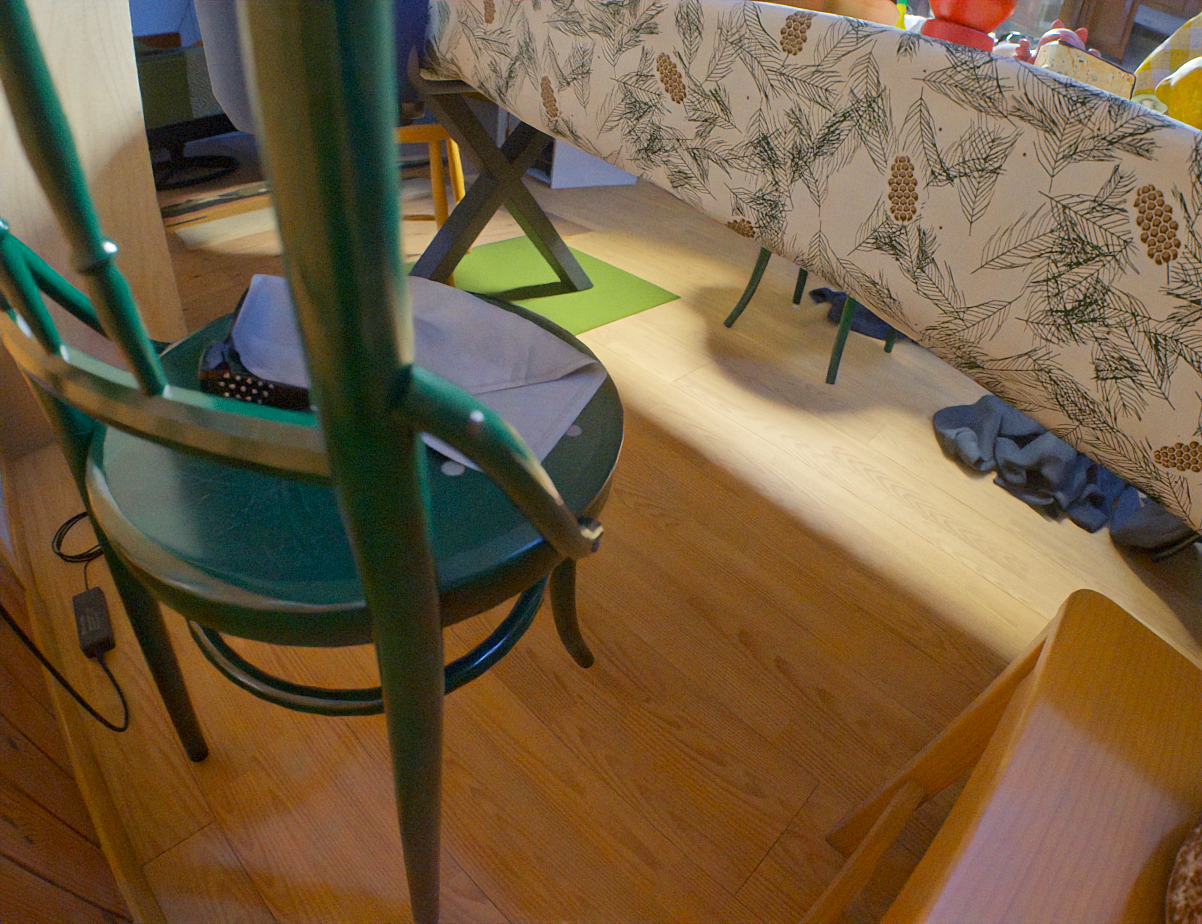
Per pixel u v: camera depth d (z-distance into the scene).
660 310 1.699
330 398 0.167
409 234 1.988
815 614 0.917
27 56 0.111
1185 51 0.444
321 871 0.560
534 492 0.233
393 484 0.196
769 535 1.045
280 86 0.104
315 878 0.553
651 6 0.461
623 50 0.510
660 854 0.622
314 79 0.104
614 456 0.421
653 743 0.731
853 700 0.799
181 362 0.453
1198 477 0.304
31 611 0.651
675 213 2.508
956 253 0.382
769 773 0.708
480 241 1.985
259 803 0.604
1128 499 1.206
